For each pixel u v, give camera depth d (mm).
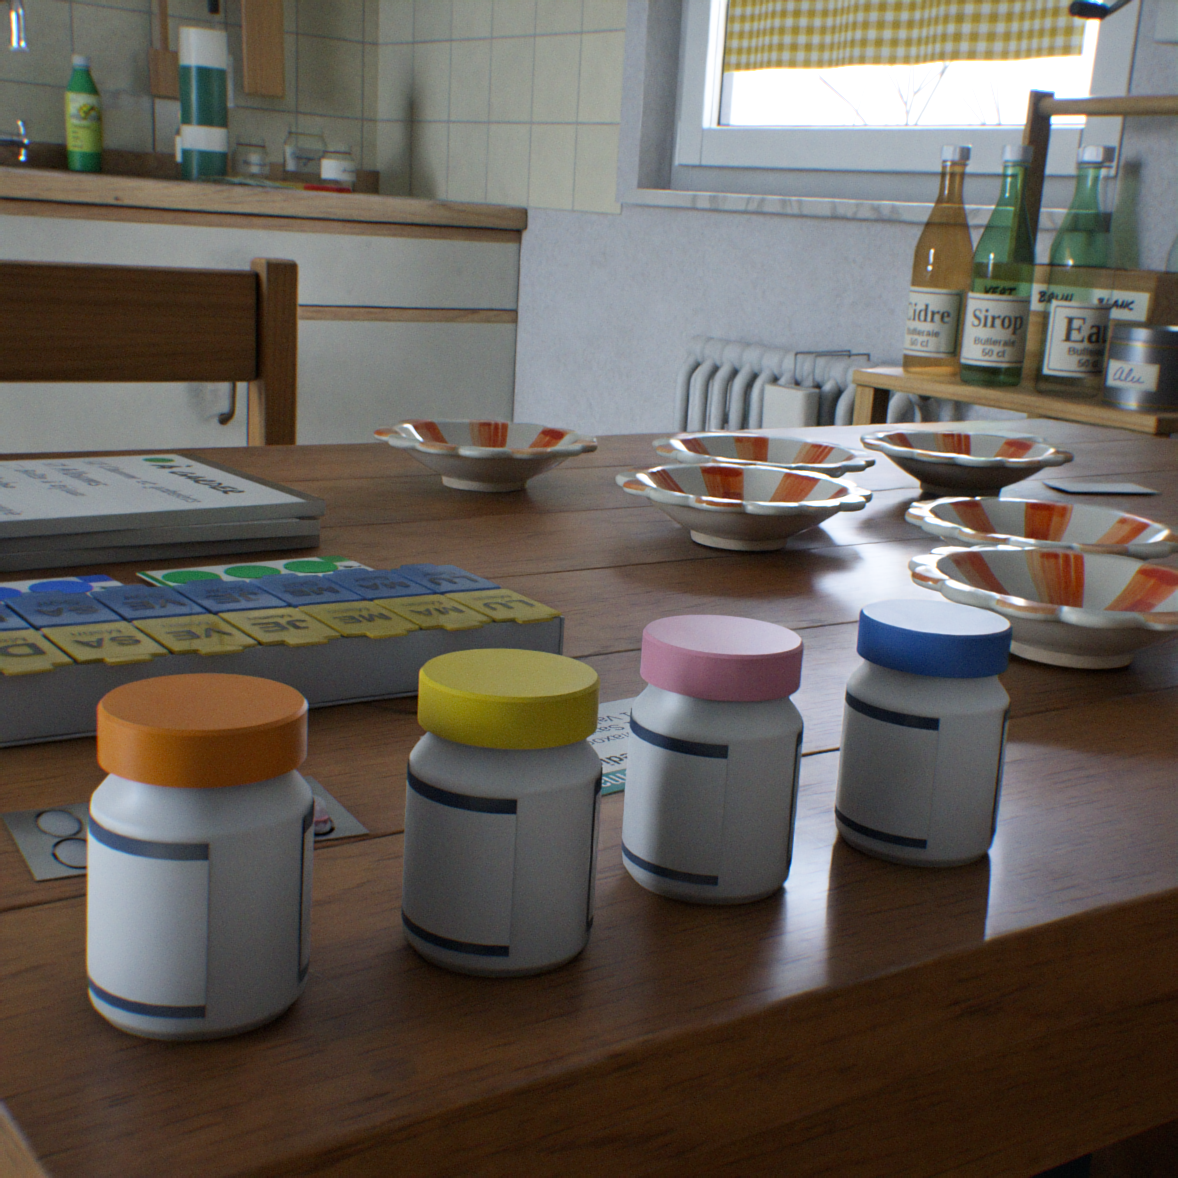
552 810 386
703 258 2788
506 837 384
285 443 1427
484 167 3300
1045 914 452
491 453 980
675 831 438
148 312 1343
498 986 390
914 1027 422
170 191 2790
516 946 391
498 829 383
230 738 345
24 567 757
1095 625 648
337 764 531
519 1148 353
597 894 444
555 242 3129
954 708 466
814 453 1085
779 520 867
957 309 1961
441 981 391
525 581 798
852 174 2594
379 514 937
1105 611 656
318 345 3022
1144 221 2102
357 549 844
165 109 3360
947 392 1902
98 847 354
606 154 2977
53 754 526
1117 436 1506
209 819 348
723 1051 383
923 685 469
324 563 792
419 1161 339
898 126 2528
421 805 391
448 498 1000
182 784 345
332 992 383
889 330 2461
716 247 2759
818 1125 498
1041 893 466
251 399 1426
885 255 2456
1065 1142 574
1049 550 772
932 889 463
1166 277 1865
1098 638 670
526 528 925
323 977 390
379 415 3124
